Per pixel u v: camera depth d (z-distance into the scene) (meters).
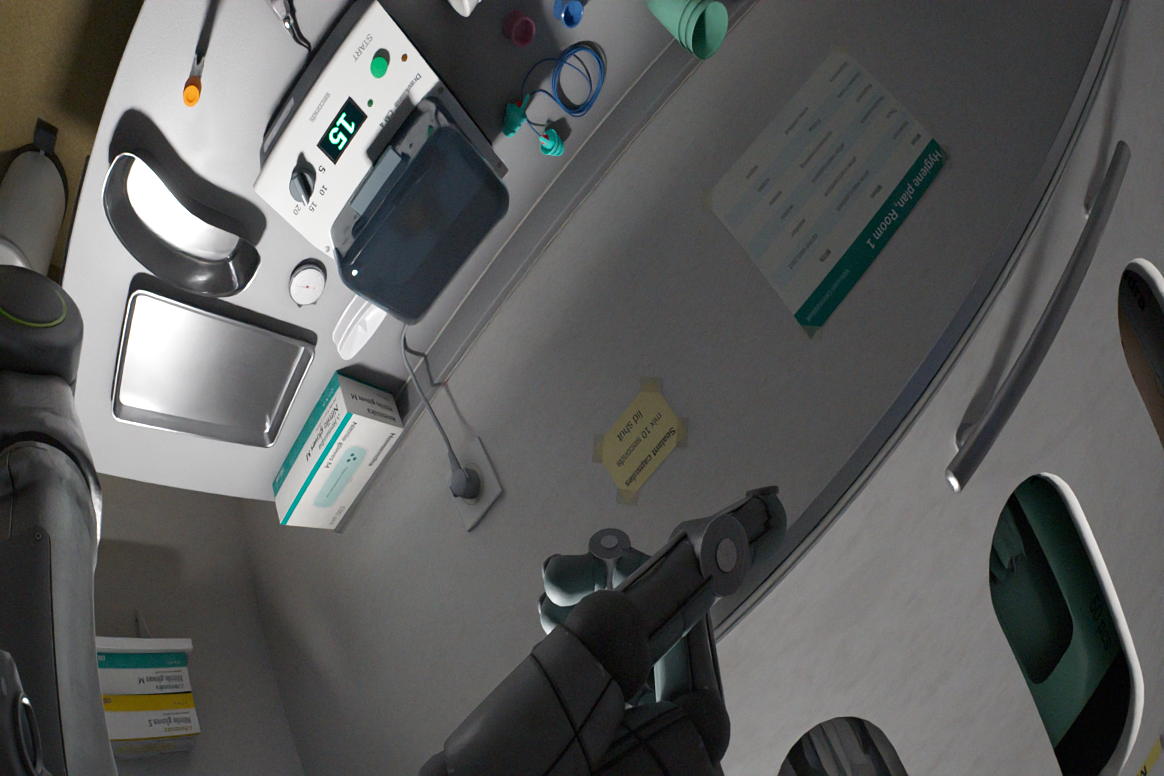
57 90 0.522
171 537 0.841
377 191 0.394
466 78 0.503
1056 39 0.350
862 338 0.481
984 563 0.156
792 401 0.511
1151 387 0.127
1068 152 0.161
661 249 0.618
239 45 0.314
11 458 0.090
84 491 0.131
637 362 0.610
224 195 0.391
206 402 0.517
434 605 0.704
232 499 1.082
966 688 0.149
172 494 0.900
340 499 0.741
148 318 0.390
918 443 0.182
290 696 0.875
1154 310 0.127
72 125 0.607
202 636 0.793
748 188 0.571
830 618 0.190
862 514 0.191
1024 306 0.159
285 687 0.888
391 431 0.720
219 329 0.475
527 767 0.091
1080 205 0.141
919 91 0.470
